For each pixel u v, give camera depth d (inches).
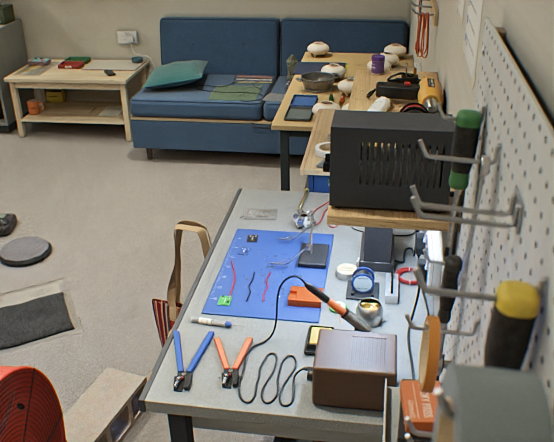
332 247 74.51
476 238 32.98
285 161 114.72
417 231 69.19
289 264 71.29
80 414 88.16
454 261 35.57
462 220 23.28
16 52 195.03
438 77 73.58
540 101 24.68
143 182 163.74
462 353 35.40
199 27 184.03
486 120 31.84
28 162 176.31
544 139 20.14
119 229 143.16
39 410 72.78
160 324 97.81
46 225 145.35
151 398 54.08
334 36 179.18
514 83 25.32
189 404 53.42
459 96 51.89
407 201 45.35
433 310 63.70
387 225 45.42
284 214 81.56
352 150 44.29
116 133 193.55
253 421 53.03
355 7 180.13
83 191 159.99
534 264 20.53
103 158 177.49
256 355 58.61
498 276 26.47
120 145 185.31
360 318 58.08
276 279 68.82
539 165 20.61
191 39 185.43
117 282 125.19
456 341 38.21
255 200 85.01
